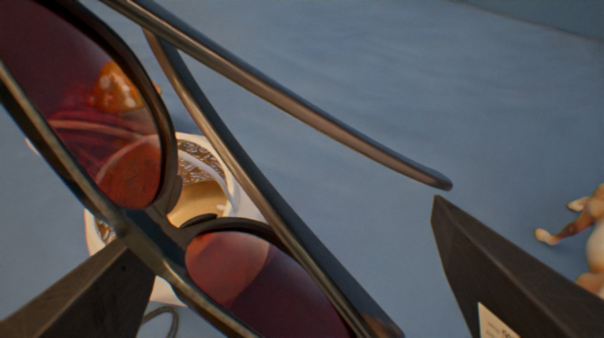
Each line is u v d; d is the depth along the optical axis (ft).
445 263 0.317
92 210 0.268
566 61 1.495
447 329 1.072
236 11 1.612
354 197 1.244
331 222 1.207
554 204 1.236
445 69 1.478
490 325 0.259
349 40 1.543
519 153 1.317
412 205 1.233
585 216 0.986
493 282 0.249
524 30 1.566
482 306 0.266
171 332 1.063
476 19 1.593
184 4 1.629
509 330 0.238
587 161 1.304
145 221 0.289
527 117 1.381
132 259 0.298
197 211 1.216
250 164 0.286
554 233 1.194
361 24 1.581
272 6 1.626
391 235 1.189
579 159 1.307
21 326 0.221
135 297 0.303
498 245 0.260
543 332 0.208
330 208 1.227
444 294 1.113
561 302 0.209
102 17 1.593
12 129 1.355
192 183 1.195
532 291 0.218
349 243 1.177
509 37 1.549
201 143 0.815
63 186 1.260
